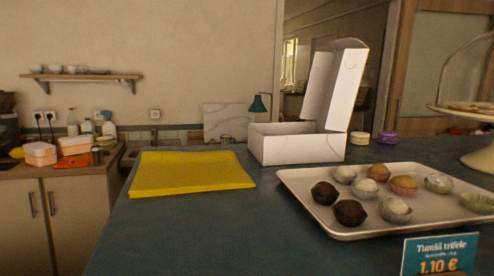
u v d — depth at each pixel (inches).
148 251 10.86
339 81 20.42
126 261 10.28
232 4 83.00
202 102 88.01
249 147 24.36
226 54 86.08
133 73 81.67
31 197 60.99
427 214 13.92
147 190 15.58
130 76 74.27
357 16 187.41
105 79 73.57
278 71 90.47
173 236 11.86
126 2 76.97
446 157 23.57
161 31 80.60
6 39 73.09
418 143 27.99
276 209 14.30
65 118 80.62
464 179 18.79
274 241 11.64
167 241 11.51
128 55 80.24
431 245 8.96
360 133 27.04
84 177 63.82
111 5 76.37
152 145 84.99
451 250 9.14
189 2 80.37
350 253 10.97
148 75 82.68
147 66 82.03
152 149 24.26
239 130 84.91
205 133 82.82
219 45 85.00
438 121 106.04
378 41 168.32
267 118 93.97
